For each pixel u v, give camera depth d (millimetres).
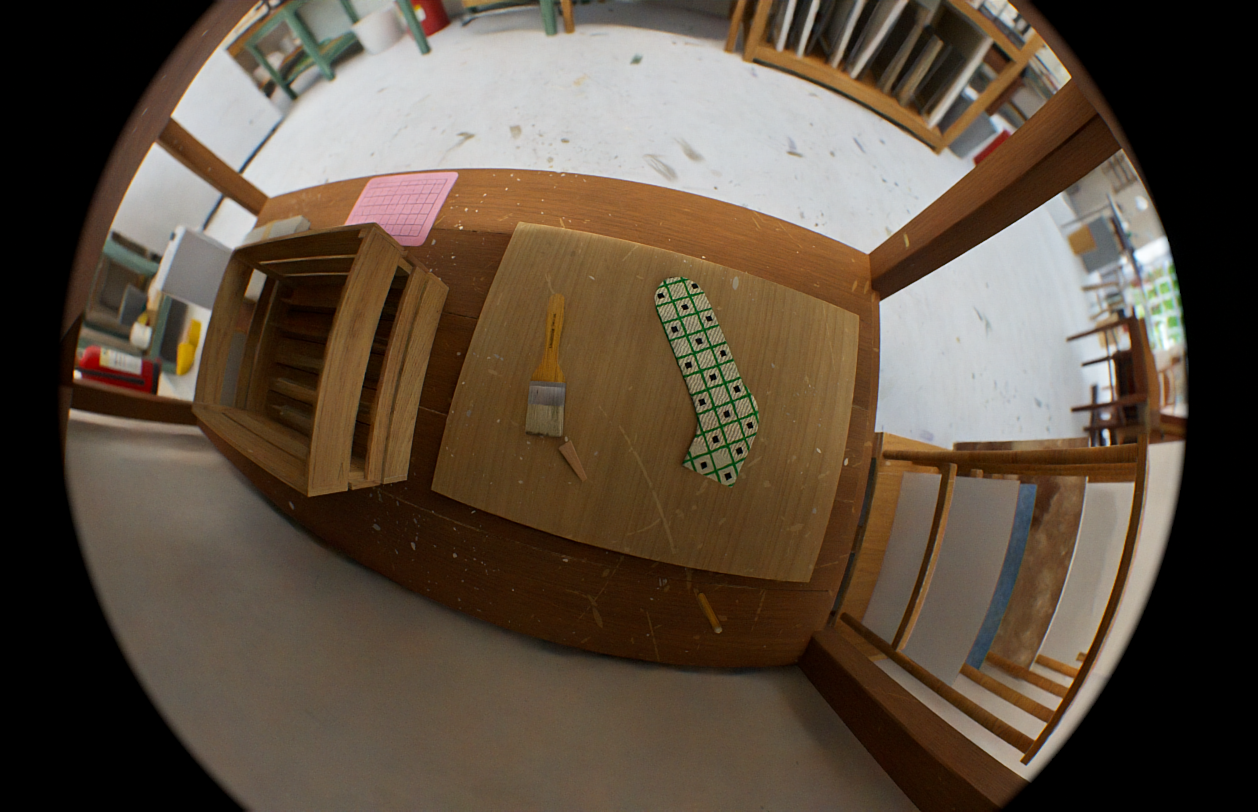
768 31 748
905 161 756
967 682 229
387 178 515
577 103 753
